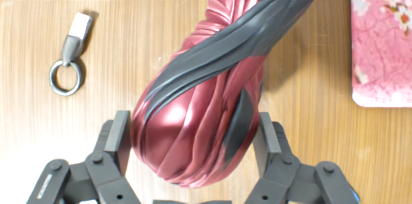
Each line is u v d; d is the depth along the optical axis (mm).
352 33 289
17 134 296
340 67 297
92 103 296
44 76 295
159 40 295
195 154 161
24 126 296
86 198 145
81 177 140
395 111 299
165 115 159
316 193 145
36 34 293
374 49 284
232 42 157
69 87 295
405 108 299
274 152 154
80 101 296
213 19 171
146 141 170
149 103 161
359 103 288
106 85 296
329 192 131
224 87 157
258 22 158
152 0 293
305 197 148
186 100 156
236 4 164
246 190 300
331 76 298
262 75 172
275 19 160
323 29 296
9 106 295
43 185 127
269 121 176
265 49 163
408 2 283
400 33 283
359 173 301
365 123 299
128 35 294
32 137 296
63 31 293
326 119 299
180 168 170
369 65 284
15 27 293
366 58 284
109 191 121
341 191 131
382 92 285
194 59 156
